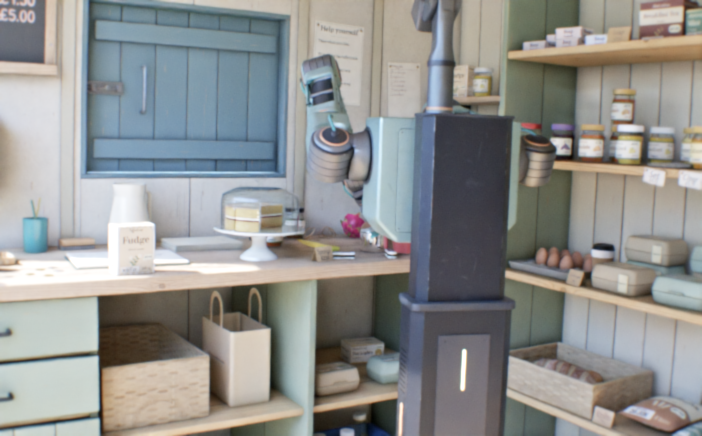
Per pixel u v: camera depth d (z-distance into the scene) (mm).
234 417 2115
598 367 2439
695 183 1831
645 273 2051
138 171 2488
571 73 2534
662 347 2276
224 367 2221
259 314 2300
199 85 2569
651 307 1944
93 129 2403
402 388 1671
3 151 2226
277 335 2346
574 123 2561
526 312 2522
